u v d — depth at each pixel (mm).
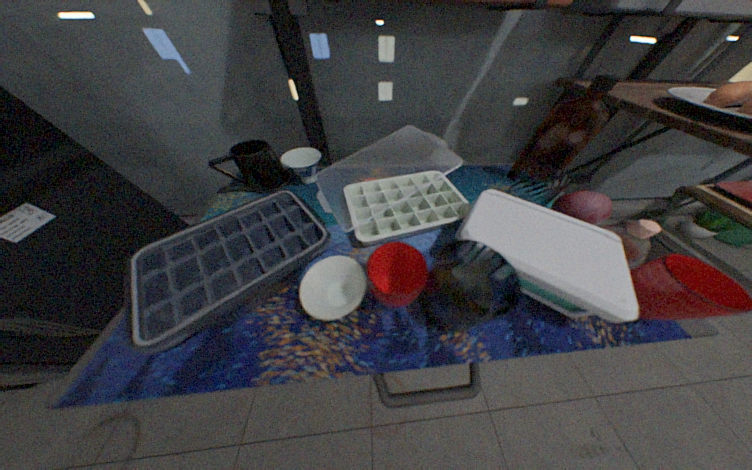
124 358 204
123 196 478
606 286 204
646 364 674
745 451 542
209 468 491
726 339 738
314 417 559
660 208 1119
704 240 1083
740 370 671
